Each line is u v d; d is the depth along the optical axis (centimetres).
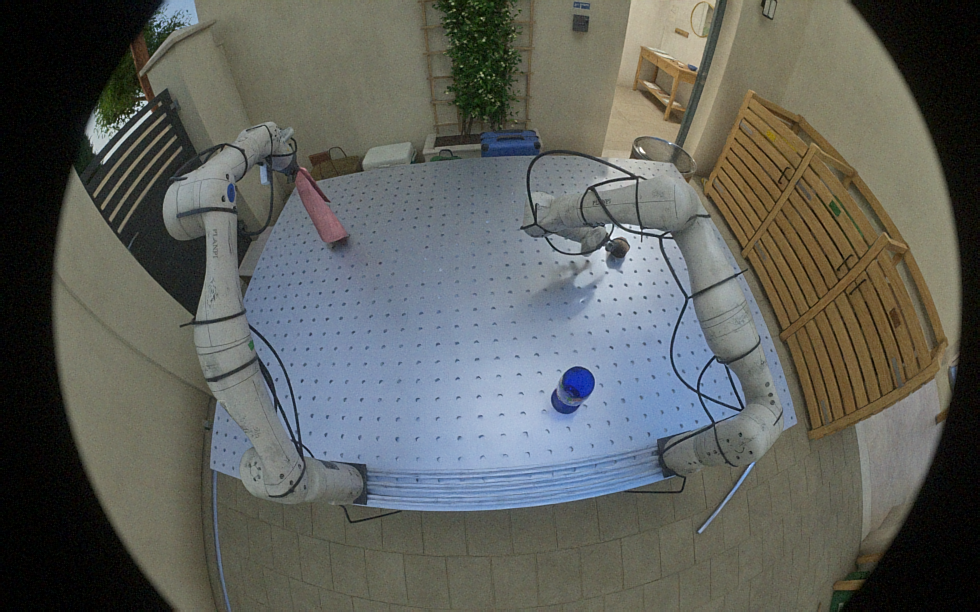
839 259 104.6
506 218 107.0
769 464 118.3
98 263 44.9
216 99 113.0
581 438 68.5
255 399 30.7
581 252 77.3
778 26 104.4
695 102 208.5
